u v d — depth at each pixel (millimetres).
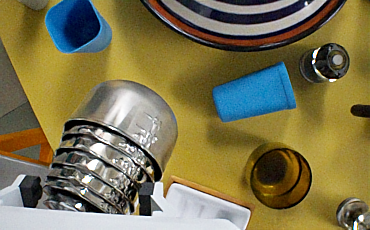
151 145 260
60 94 549
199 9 445
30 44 547
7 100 1319
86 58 544
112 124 251
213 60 535
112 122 252
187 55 536
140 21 536
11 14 545
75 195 240
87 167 235
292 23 454
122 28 538
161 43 537
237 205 500
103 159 243
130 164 252
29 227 195
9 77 1313
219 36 465
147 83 542
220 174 545
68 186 237
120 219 205
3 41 548
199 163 546
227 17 443
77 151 249
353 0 518
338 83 528
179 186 499
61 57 546
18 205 245
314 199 541
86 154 246
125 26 538
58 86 549
